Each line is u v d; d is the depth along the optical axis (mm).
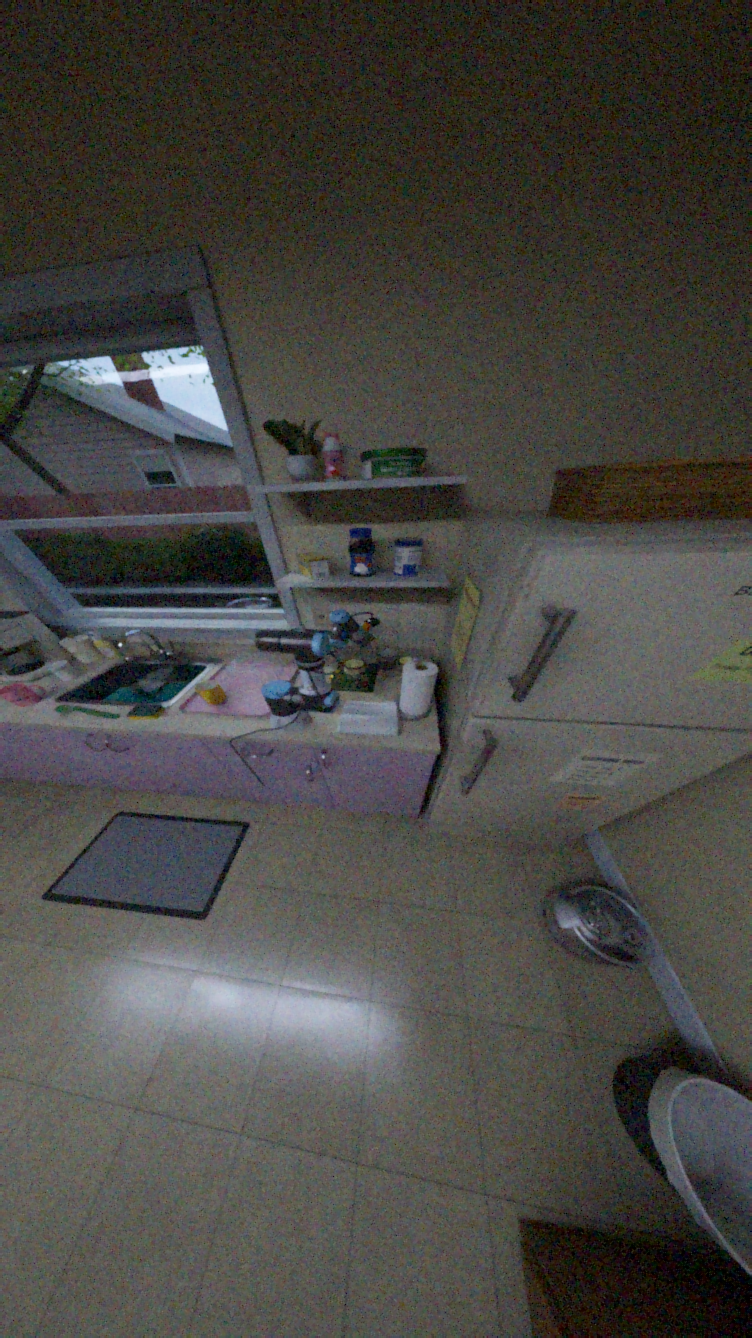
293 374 679
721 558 344
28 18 429
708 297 543
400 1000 947
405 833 1406
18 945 1102
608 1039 866
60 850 1399
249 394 714
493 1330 573
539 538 402
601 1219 655
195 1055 869
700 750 638
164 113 470
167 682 1437
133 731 971
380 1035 888
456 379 657
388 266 556
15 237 577
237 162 495
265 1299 602
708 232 496
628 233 504
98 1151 746
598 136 448
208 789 1420
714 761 664
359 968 1014
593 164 464
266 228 539
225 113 465
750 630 410
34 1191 706
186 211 535
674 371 614
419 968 1009
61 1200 696
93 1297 610
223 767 1180
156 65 444
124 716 1028
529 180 479
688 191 472
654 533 390
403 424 725
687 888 891
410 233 527
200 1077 836
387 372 661
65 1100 812
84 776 1480
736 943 759
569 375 634
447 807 1078
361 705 978
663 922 960
